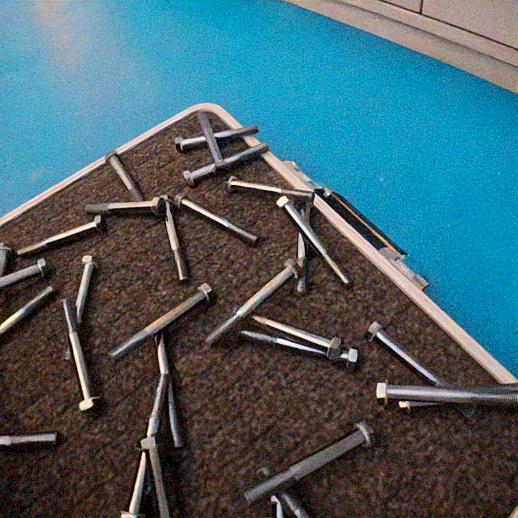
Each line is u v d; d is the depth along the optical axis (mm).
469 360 255
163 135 420
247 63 576
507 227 374
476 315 324
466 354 258
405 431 233
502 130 453
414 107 489
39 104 568
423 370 246
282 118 496
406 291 289
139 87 566
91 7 755
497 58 472
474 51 497
